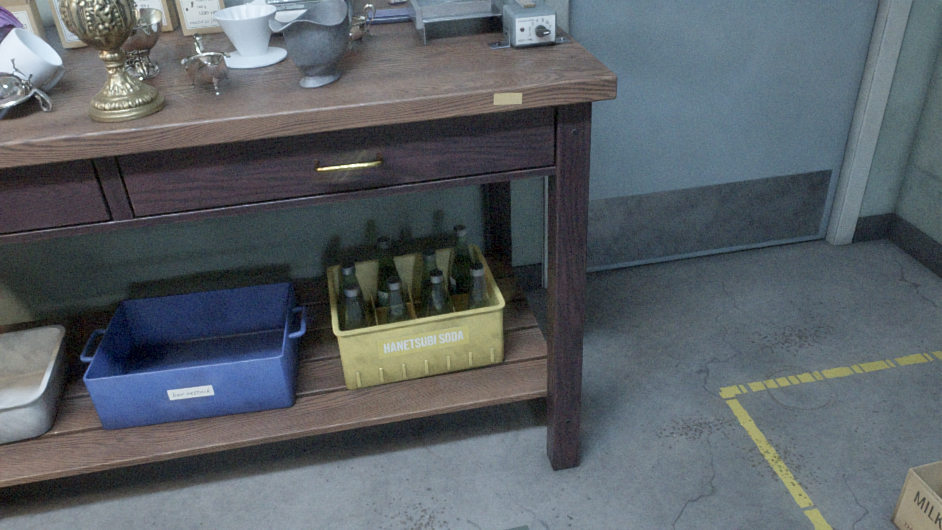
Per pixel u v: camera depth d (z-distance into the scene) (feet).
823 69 6.976
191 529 5.170
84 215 3.827
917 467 4.704
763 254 7.849
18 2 4.504
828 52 6.896
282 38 4.832
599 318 7.028
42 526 5.255
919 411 5.796
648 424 5.818
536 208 7.042
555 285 4.611
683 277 7.551
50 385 5.220
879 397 5.949
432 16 4.503
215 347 5.885
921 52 6.961
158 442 5.040
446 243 7.053
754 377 6.221
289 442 5.839
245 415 5.225
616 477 5.382
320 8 4.083
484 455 5.624
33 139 3.494
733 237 7.771
